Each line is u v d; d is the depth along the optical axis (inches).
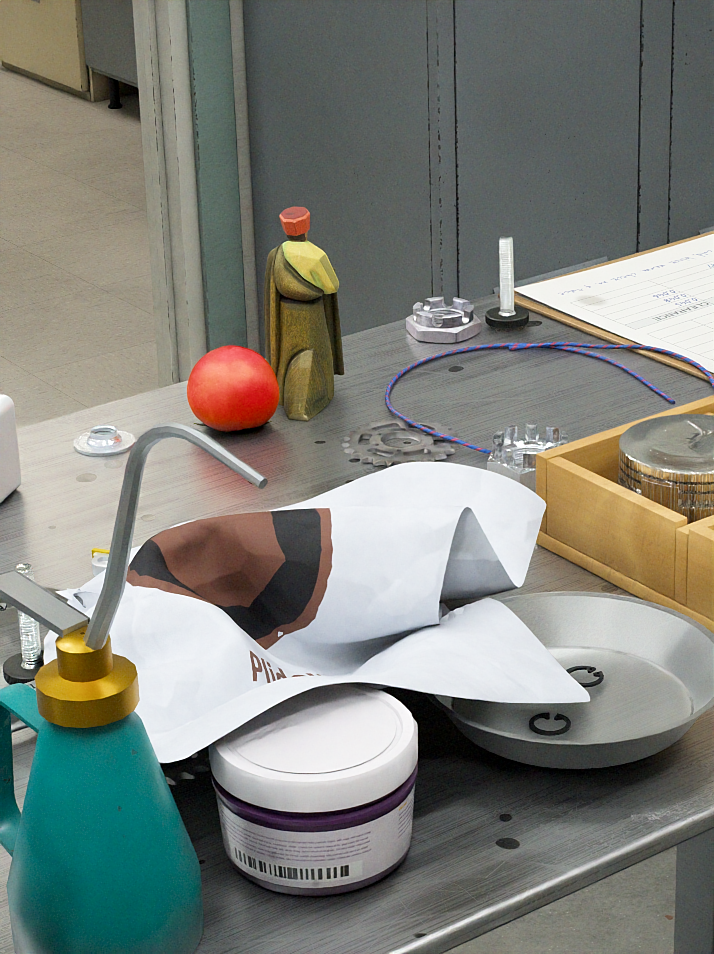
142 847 37.30
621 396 59.76
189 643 44.89
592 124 127.89
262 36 133.05
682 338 62.86
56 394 153.58
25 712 38.39
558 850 41.09
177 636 44.96
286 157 134.32
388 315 130.06
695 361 61.34
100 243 181.45
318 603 46.07
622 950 96.69
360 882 39.99
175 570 46.34
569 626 46.79
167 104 134.21
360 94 126.67
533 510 48.76
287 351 59.17
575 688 44.59
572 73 125.90
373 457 56.34
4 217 188.14
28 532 53.51
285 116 133.28
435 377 61.32
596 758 42.29
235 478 55.88
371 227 129.15
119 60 209.48
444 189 123.21
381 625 45.76
